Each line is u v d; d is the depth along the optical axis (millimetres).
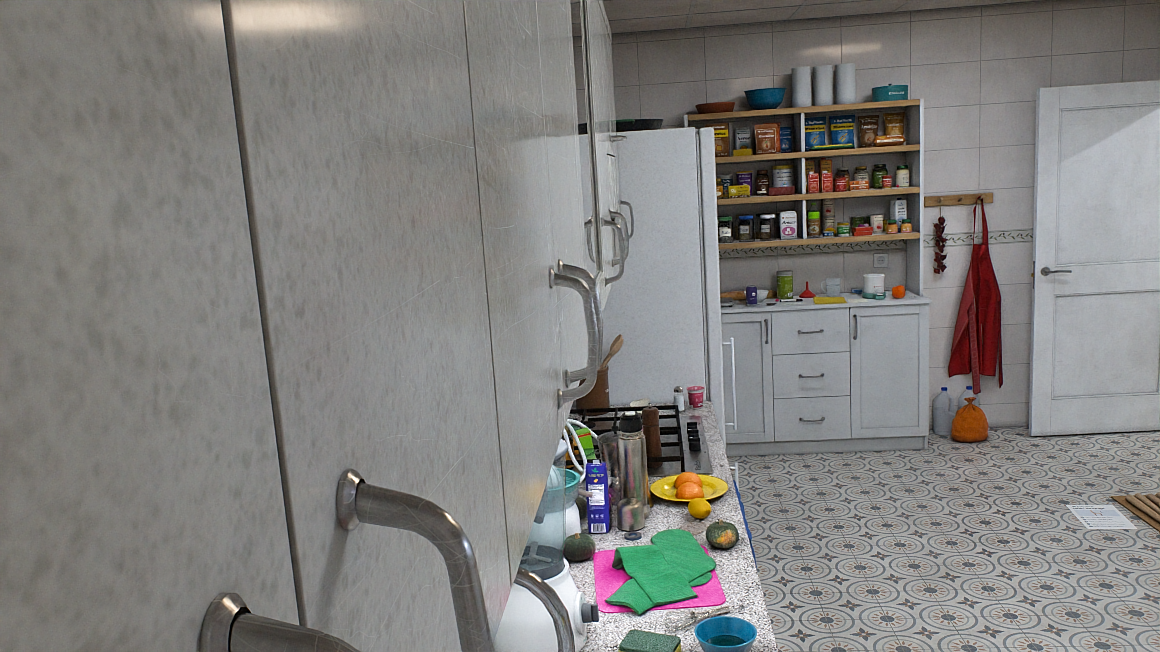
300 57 287
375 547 337
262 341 250
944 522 4299
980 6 5272
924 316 5208
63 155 169
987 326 5530
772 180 5544
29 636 154
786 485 4922
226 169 233
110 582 177
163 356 199
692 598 1768
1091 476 4768
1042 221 5234
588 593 1824
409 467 387
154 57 202
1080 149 5166
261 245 252
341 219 318
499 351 620
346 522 302
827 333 5267
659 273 3197
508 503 626
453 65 516
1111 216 5225
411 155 416
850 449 5412
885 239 5262
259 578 241
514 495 652
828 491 4794
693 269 3186
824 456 5360
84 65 176
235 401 232
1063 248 5267
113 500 179
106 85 183
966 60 5339
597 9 2214
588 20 1830
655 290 3209
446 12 505
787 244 5309
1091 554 3869
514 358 683
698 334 3226
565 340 1064
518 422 687
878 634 3334
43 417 160
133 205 191
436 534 304
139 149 194
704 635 1582
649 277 3202
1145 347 5350
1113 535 4041
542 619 1539
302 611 270
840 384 5314
